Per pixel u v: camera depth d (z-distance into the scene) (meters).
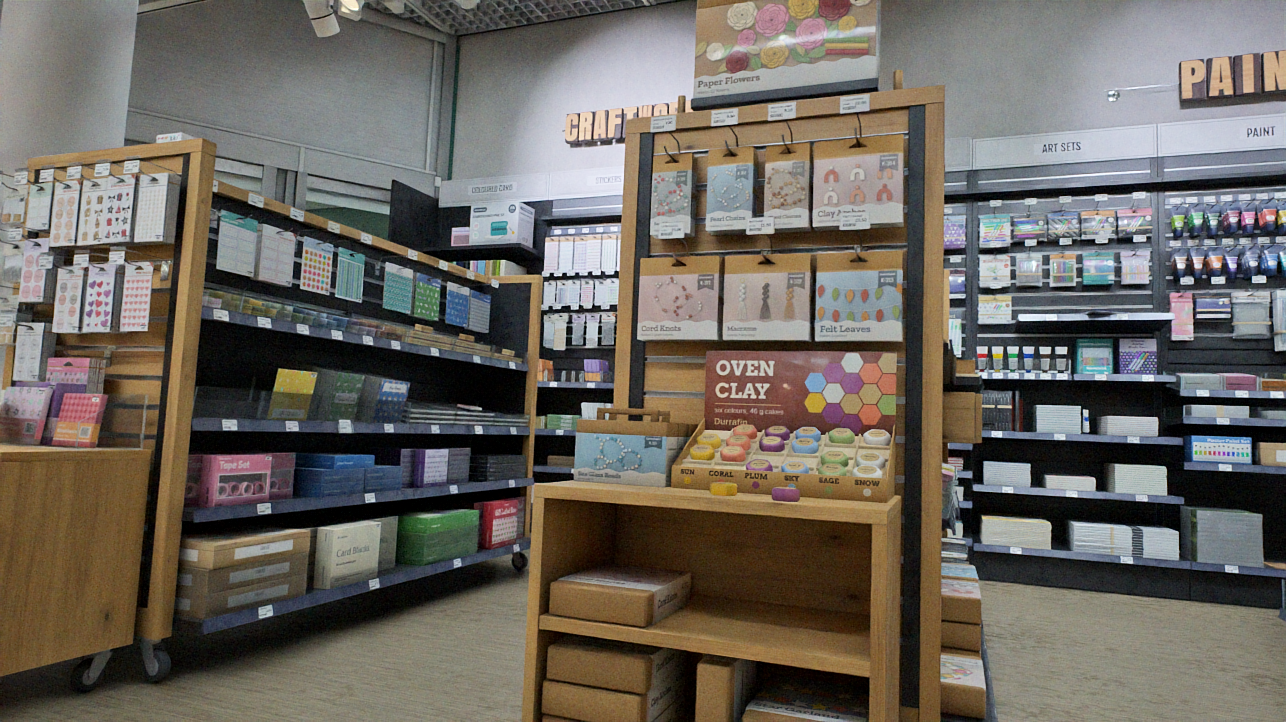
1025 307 4.440
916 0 4.878
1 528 1.682
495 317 3.845
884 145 1.562
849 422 1.541
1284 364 3.990
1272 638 2.958
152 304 2.086
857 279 1.563
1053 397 4.333
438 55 5.993
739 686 1.316
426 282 3.313
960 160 4.614
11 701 1.815
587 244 5.376
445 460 3.073
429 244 5.812
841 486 1.349
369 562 2.573
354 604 2.881
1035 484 4.322
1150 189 4.265
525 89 5.829
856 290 1.560
